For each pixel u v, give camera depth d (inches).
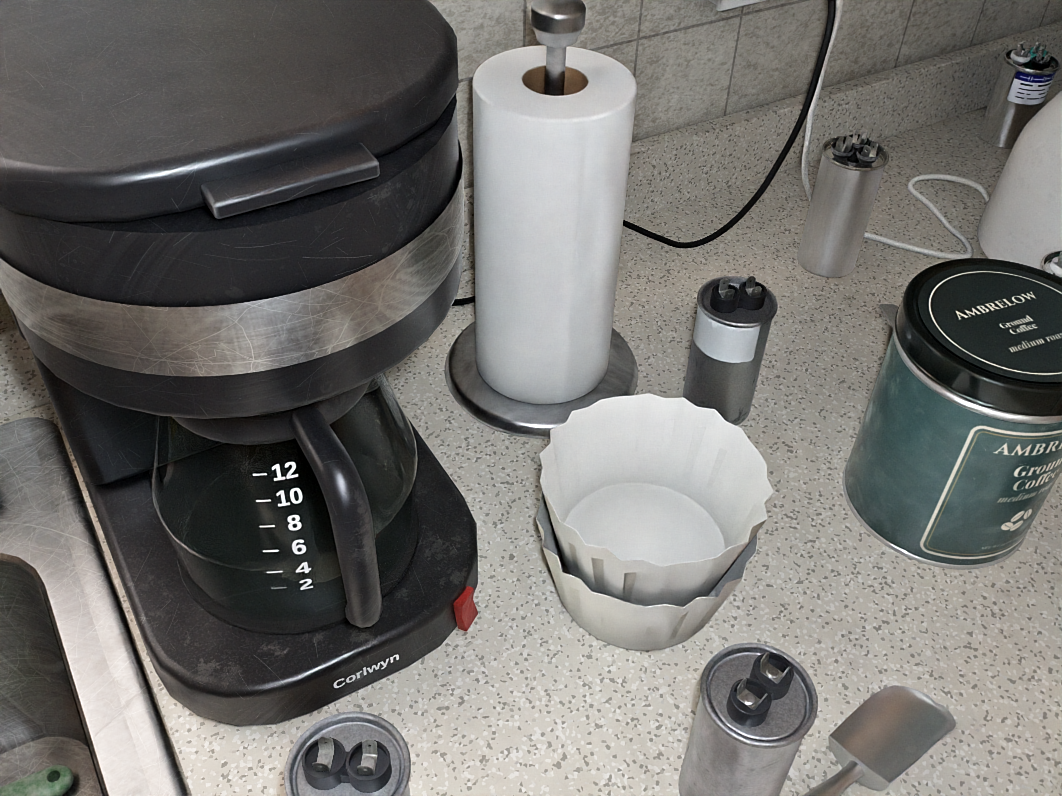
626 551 24.23
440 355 31.36
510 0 29.71
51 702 29.04
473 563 23.69
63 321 15.03
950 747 22.44
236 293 14.43
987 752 22.38
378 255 15.33
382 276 15.51
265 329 14.89
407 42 16.06
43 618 26.33
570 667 23.59
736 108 37.29
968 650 24.27
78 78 14.85
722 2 32.43
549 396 28.98
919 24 39.69
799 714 18.68
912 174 40.06
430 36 16.24
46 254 14.28
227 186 13.54
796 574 25.73
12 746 29.46
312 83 14.97
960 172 40.29
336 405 19.12
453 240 17.15
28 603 26.25
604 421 24.56
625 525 24.81
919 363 23.20
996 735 22.69
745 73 36.44
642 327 32.66
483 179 25.25
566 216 24.92
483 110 23.98
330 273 14.89
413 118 15.04
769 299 27.71
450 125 16.03
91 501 24.72
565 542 22.11
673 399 24.37
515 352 28.07
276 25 16.36
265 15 16.62
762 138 38.09
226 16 16.54
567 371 28.48
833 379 31.14
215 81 14.91
